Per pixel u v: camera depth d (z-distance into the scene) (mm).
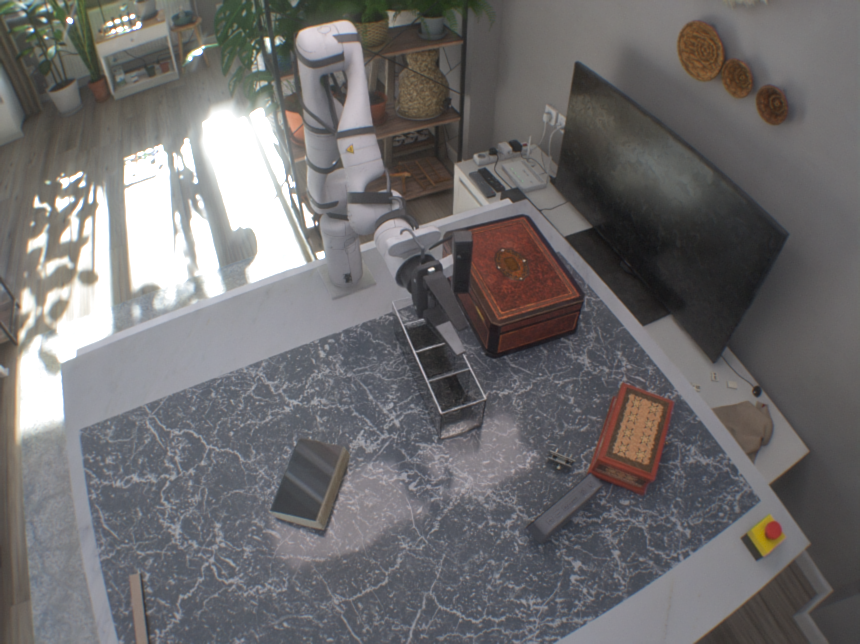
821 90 1239
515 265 1402
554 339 1408
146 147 3621
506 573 1048
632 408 1190
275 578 1034
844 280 1387
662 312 2034
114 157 3567
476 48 2709
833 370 1516
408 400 1303
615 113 1892
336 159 1163
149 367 1353
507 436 1243
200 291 2723
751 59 1424
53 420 2227
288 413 1277
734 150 1646
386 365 1364
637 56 1892
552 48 2354
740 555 1041
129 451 1200
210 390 1313
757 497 1124
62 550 1850
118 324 2587
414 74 2622
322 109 1023
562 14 2184
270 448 1220
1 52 3608
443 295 851
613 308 1481
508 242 1454
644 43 1828
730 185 1518
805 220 1466
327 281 1523
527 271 1389
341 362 1369
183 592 1001
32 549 1836
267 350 1391
